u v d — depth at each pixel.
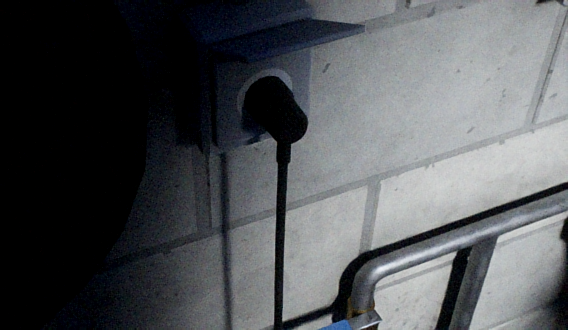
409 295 1.052
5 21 0.352
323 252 0.914
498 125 0.888
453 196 0.942
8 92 0.376
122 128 0.416
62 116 0.397
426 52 0.768
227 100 0.625
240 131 0.652
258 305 0.933
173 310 0.876
